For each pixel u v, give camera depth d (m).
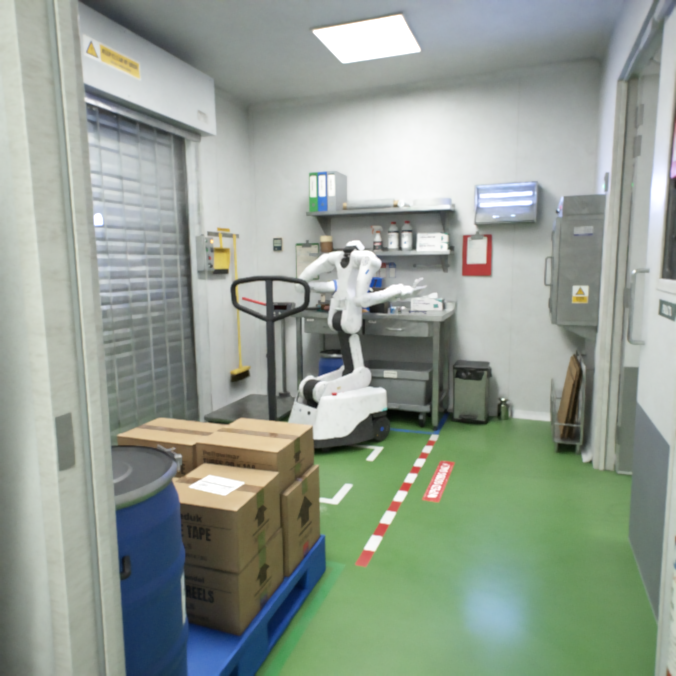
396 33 3.347
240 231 4.820
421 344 4.582
